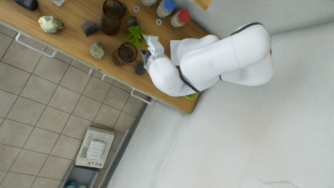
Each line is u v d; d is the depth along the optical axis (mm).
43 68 1317
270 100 561
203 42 595
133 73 757
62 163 1450
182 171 769
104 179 1611
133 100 1633
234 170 557
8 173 1314
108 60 709
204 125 785
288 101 511
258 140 534
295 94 503
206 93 886
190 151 785
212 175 621
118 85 1560
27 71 1281
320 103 443
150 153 1111
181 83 454
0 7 561
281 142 476
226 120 685
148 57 504
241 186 515
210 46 369
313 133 426
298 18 552
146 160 1114
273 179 453
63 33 634
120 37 717
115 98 1563
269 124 528
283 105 518
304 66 519
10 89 1255
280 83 559
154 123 1275
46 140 1383
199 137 776
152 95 817
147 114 1489
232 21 714
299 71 525
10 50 1230
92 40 676
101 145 1444
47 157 1401
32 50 1278
